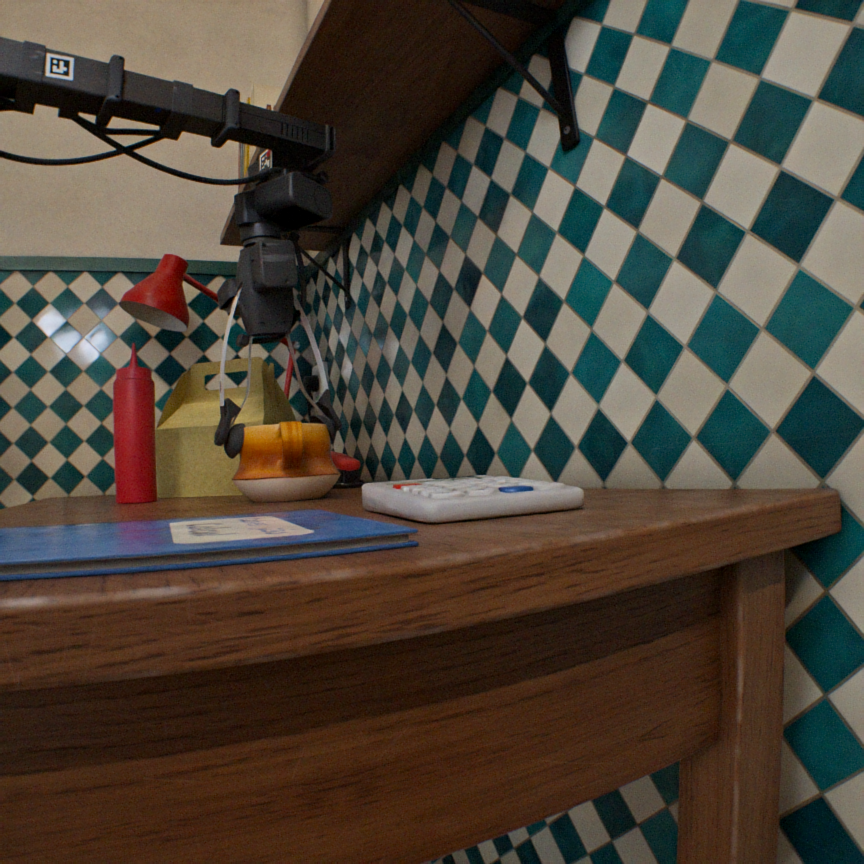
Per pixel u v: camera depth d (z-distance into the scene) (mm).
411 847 240
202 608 178
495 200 688
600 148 527
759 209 386
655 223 476
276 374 1333
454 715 255
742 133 392
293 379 1349
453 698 255
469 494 345
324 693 232
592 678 288
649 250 484
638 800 494
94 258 1176
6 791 178
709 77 411
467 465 765
